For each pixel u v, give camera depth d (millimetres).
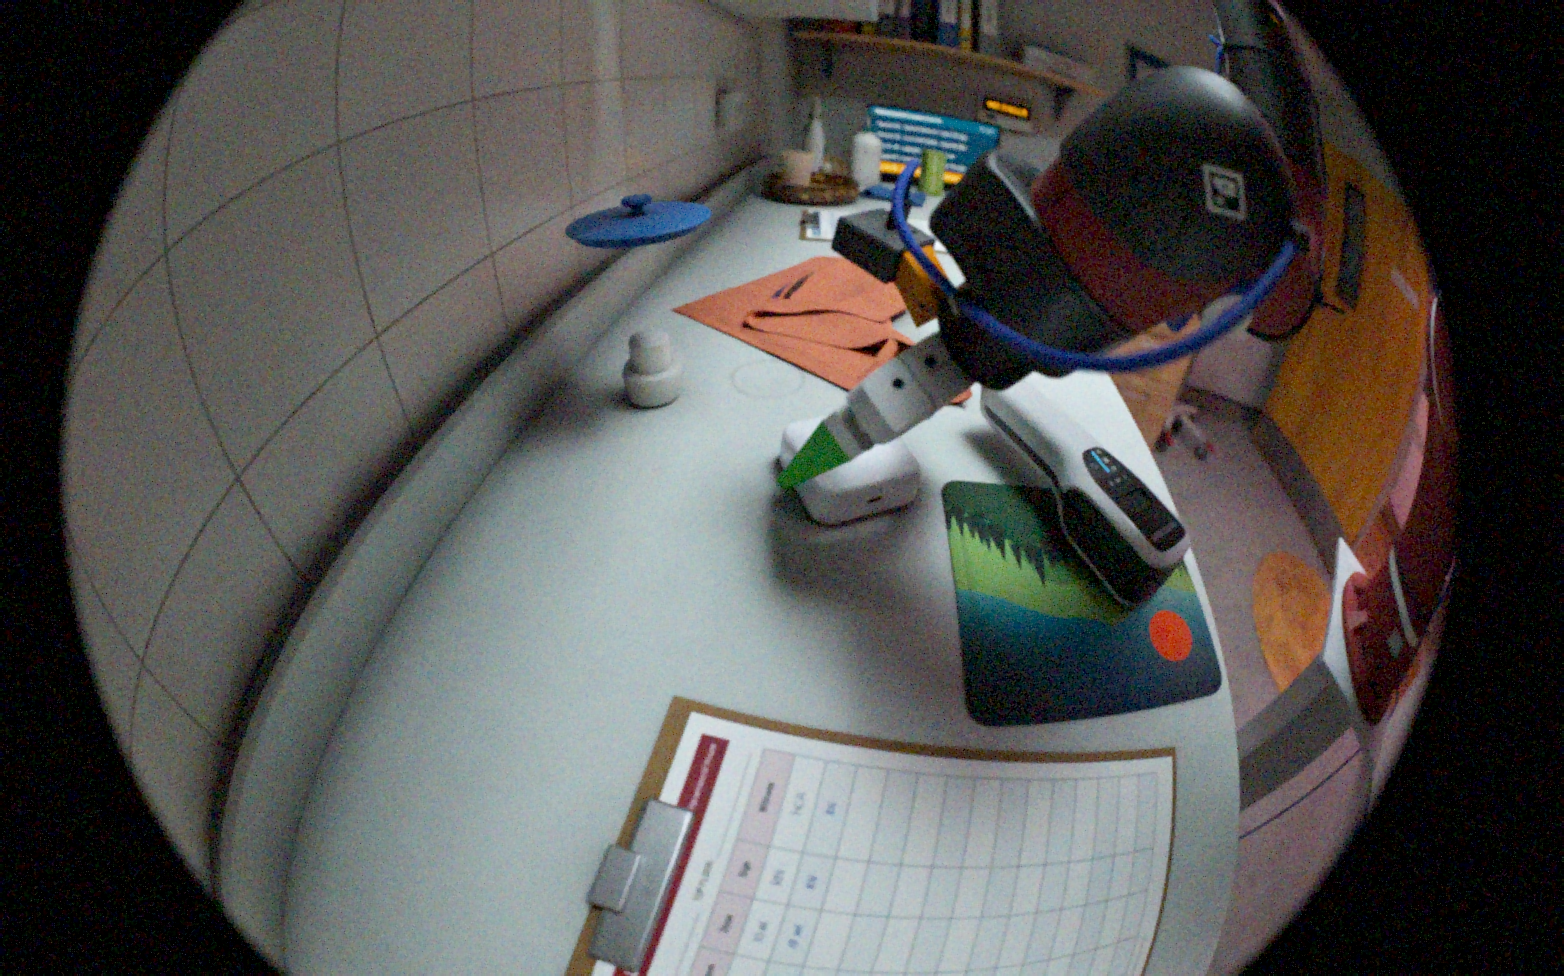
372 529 276
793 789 228
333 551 273
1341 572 248
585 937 157
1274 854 425
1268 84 90
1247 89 114
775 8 773
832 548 354
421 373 345
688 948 159
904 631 304
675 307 638
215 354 147
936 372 245
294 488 229
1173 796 186
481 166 347
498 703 259
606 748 245
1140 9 957
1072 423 362
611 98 515
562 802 218
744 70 1014
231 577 170
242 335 167
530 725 251
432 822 193
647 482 401
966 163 1612
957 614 311
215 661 143
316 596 231
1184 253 125
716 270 736
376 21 154
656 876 184
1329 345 1190
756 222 942
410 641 282
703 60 758
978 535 358
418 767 217
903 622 309
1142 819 181
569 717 258
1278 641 1056
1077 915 146
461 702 255
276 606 209
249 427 185
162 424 109
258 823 112
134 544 82
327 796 180
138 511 88
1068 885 163
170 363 109
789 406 476
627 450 430
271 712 164
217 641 149
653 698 271
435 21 209
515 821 205
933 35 1393
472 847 187
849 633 304
